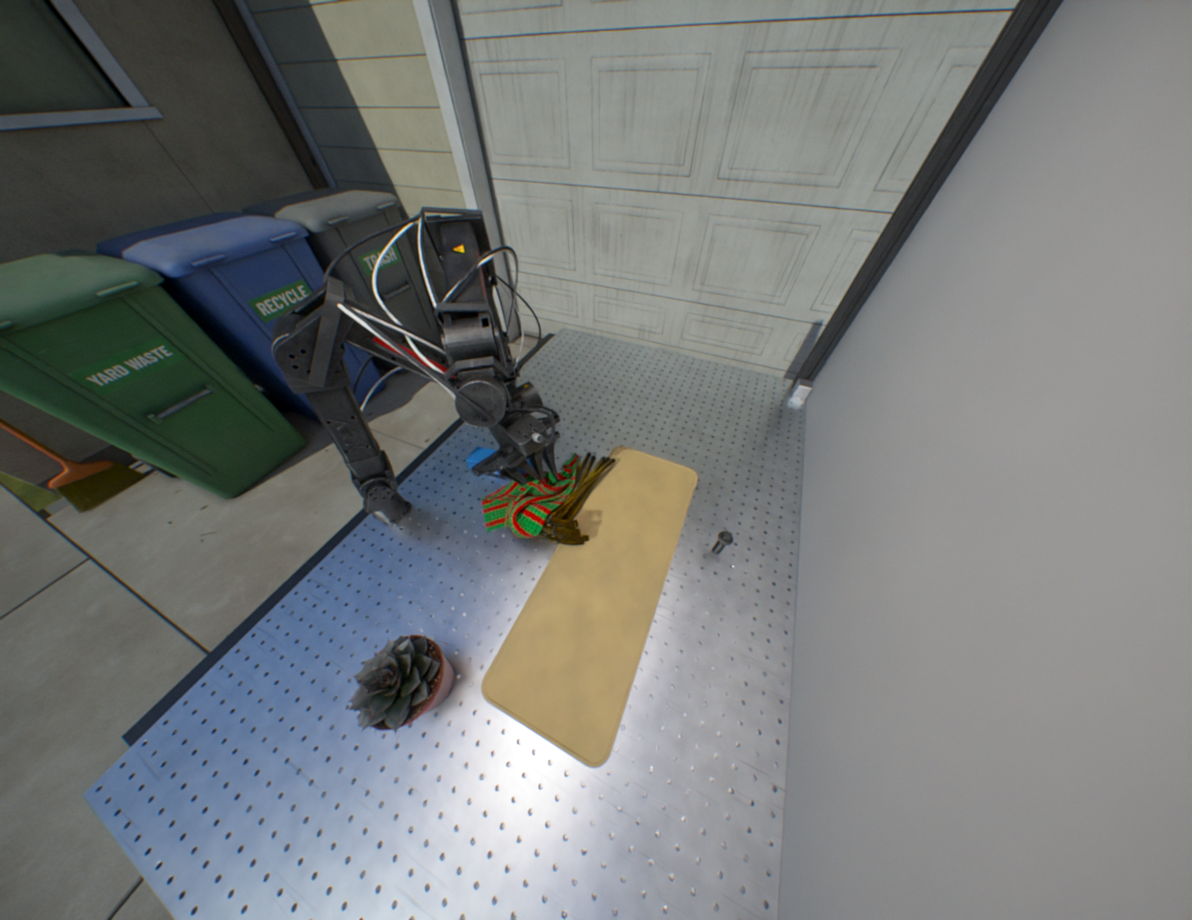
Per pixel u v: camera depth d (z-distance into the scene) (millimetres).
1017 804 188
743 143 1441
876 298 650
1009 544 243
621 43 1370
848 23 1120
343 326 373
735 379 937
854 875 270
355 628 520
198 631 1321
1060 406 241
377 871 358
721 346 2172
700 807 388
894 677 301
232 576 1469
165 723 446
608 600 542
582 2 1330
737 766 411
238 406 1615
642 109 1493
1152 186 230
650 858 363
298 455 1944
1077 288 259
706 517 644
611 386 921
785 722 438
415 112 1757
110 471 1740
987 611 242
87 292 1112
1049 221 307
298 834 376
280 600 552
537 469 544
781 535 617
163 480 1832
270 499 1740
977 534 271
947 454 332
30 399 1098
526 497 586
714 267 1848
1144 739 152
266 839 374
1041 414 253
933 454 352
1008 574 237
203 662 493
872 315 640
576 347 1057
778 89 1290
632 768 411
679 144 1529
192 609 1377
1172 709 147
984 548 261
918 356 441
